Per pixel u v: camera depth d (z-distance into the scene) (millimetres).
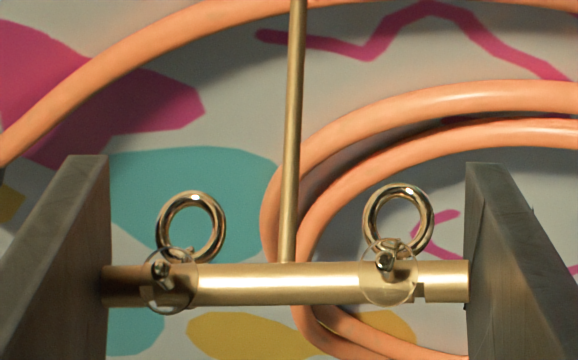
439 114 296
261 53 289
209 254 159
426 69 293
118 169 332
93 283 149
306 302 154
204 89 301
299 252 351
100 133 318
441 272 152
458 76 295
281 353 428
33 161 329
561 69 292
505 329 135
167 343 423
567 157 323
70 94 292
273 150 323
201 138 319
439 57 289
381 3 274
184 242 364
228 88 301
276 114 309
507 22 278
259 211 349
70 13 278
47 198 143
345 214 349
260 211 342
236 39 285
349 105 306
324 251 367
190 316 405
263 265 154
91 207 147
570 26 279
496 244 141
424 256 369
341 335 401
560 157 323
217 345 423
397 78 296
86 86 290
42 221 135
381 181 334
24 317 110
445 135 308
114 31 283
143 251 369
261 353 428
